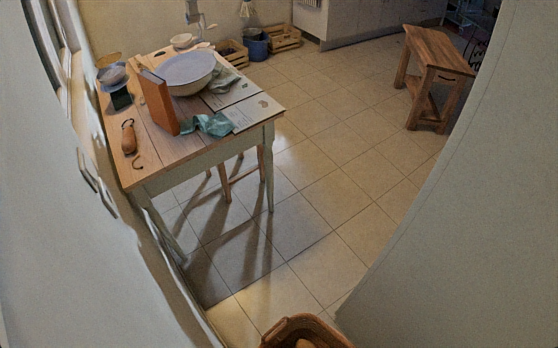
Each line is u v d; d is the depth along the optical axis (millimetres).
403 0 2933
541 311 295
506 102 273
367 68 2737
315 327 847
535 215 285
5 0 219
